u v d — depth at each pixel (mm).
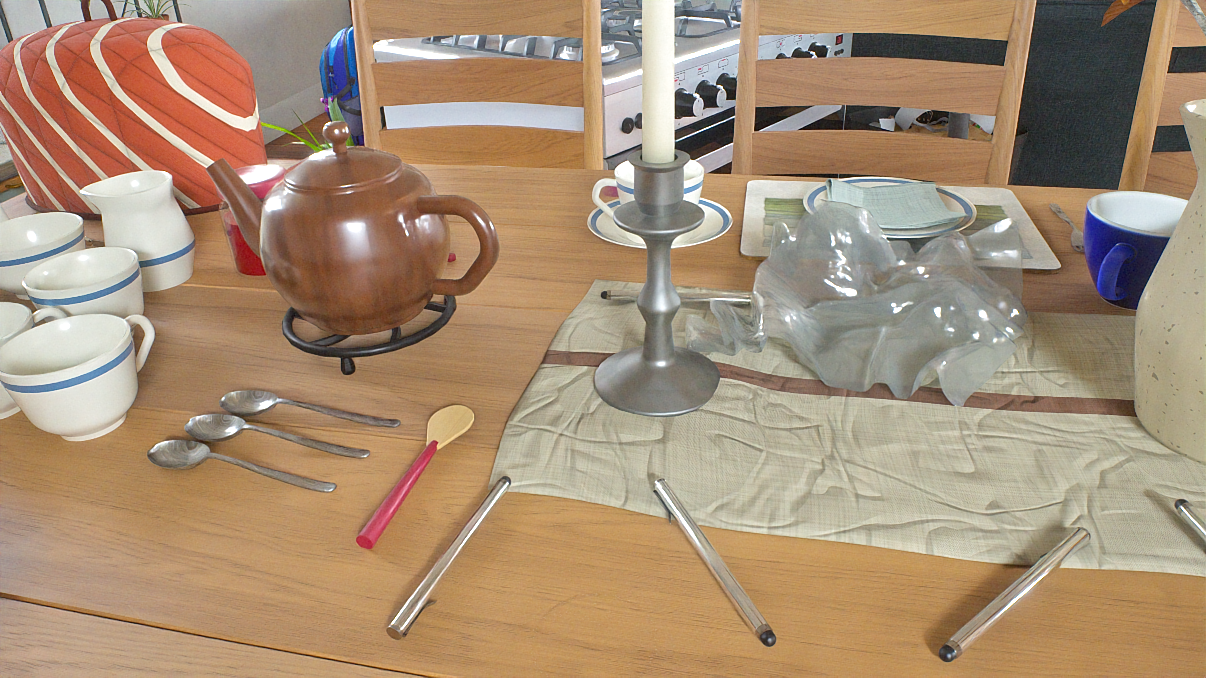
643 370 603
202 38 940
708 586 449
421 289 653
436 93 1361
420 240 632
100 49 899
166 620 442
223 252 875
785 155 1294
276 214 613
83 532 504
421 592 441
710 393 597
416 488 530
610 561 468
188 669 413
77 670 414
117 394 579
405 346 657
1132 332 656
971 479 513
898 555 462
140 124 917
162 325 737
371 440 576
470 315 730
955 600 433
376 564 473
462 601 447
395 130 1378
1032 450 535
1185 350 487
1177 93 1105
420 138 1384
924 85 1211
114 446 581
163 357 687
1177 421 512
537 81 1318
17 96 924
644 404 586
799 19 1221
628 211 559
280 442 578
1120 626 412
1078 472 514
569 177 1035
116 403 580
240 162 983
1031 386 598
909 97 1227
